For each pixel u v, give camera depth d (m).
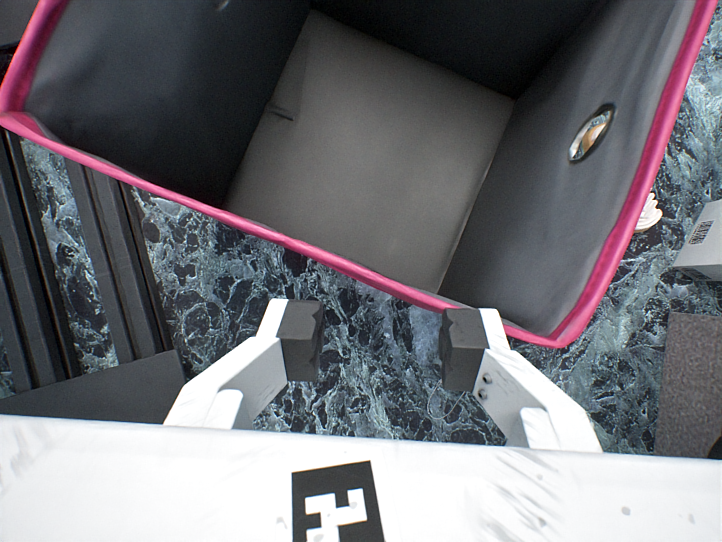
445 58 0.428
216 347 0.438
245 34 0.328
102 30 0.196
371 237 0.438
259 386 0.098
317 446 0.067
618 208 0.185
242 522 0.057
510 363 0.092
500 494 0.060
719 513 0.058
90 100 0.206
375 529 0.056
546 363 0.453
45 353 0.391
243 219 0.168
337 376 0.442
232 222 0.167
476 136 0.445
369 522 0.057
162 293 0.438
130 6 0.207
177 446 0.066
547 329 0.186
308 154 0.440
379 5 0.390
